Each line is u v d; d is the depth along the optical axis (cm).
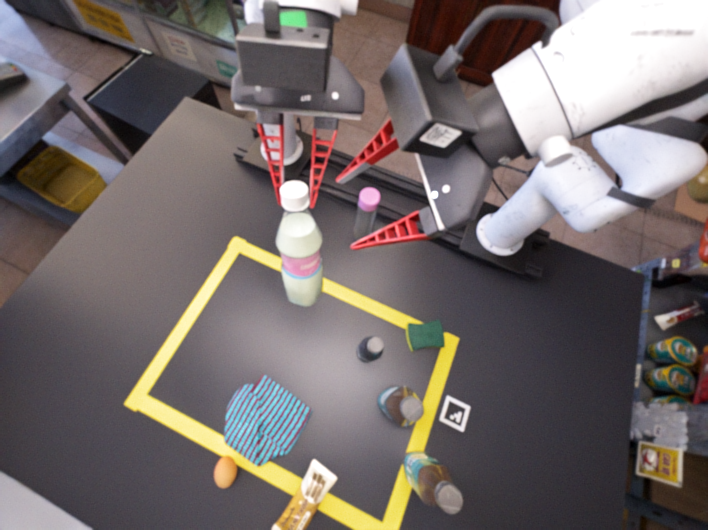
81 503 66.4
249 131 104.5
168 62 170.4
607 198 55.1
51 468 68.6
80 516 65.6
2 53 238.3
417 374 77.6
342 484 68.8
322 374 77.0
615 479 70.4
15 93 124.1
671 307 125.2
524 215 70.6
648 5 17.9
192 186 96.0
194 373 76.4
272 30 23.2
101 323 80.2
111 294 83.1
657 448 77.9
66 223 163.0
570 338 81.8
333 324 81.6
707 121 199.9
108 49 242.7
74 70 233.6
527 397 76.3
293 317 82.0
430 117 19.1
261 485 68.4
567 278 87.9
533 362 79.3
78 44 243.9
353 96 31.4
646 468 78.2
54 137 183.2
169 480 68.3
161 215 92.1
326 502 67.5
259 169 98.0
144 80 165.0
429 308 83.8
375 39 254.6
